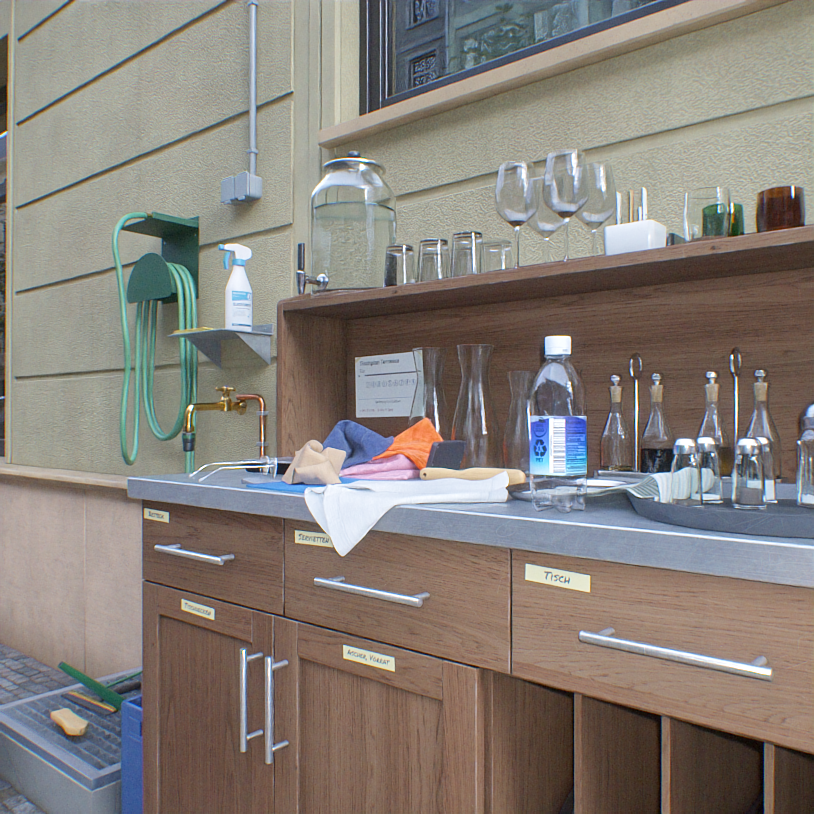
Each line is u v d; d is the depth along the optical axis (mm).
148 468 2631
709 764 952
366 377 1836
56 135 3103
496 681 976
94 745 1977
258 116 2254
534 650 905
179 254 2513
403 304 1612
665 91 1454
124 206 2748
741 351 1276
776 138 1325
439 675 998
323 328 1822
